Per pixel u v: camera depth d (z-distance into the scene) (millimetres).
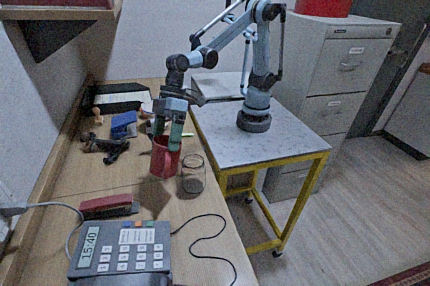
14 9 584
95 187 705
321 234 1594
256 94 861
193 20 1392
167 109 542
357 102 1357
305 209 1768
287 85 1344
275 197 1755
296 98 1278
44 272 497
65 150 822
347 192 1935
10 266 460
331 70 1153
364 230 1634
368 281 1344
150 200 673
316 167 936
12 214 443
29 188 616
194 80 1425
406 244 1555
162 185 724
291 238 1559
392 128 2548
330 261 1438
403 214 1766
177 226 606
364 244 1543
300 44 1182
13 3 594
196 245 564
